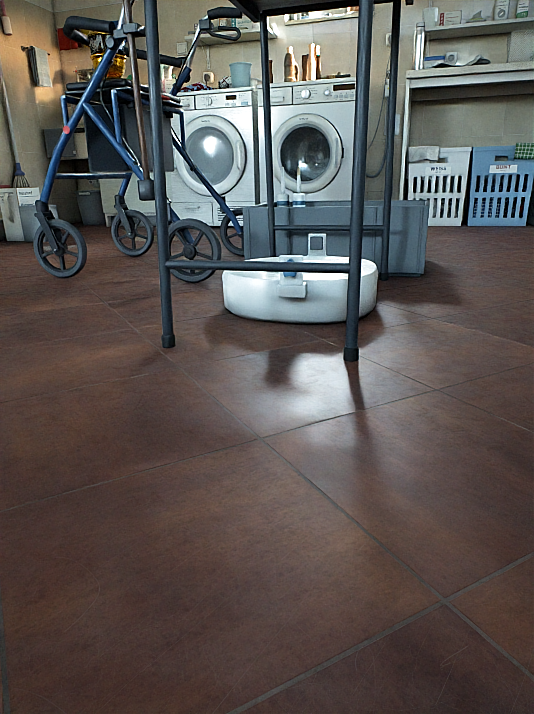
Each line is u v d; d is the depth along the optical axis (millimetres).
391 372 850
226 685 330
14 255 2413
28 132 3775
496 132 3352
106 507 516
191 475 568
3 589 414
